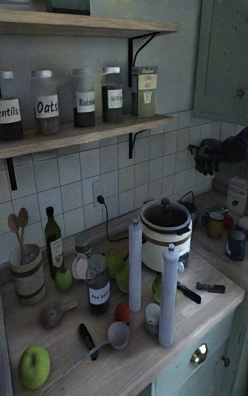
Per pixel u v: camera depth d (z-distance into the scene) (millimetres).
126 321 816
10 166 890
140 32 898
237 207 1431
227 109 1195
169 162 1410
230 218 1283
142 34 953
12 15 618
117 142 1172
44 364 658
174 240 960
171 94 1286
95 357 743
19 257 960
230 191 1450
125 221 1320
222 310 878
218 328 940
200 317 856
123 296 949
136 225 786
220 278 1009
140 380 691
